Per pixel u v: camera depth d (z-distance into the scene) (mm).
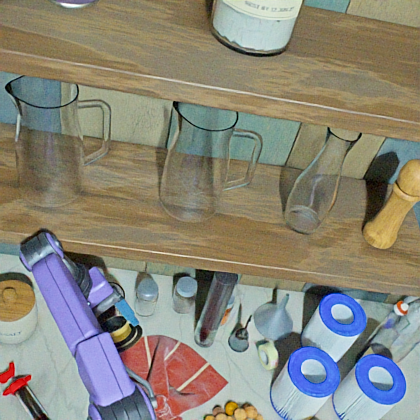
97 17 670
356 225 974
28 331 1118
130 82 618
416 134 665
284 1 626
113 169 950
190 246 870
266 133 986
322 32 756
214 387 1151
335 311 1219
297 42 724
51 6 667
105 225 865
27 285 1111
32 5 660
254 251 888
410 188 842
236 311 1291
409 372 1271
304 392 1037
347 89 671
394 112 657
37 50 602
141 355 1169
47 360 1124
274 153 1021
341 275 890
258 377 1189
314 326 1194
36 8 657
